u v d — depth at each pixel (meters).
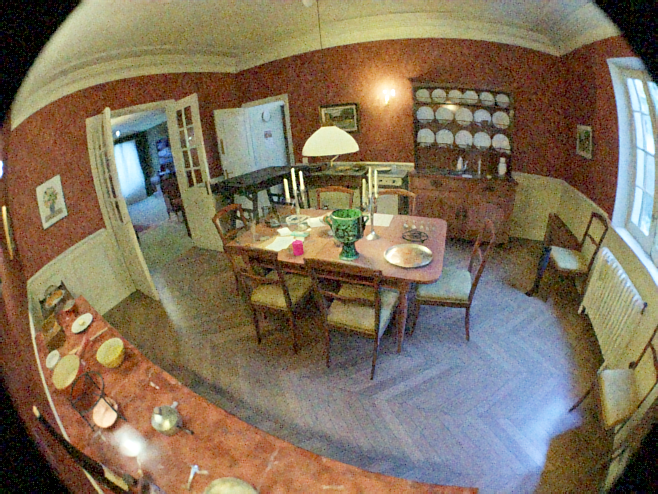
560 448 0.911
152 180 9.040
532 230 3.377
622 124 1.100
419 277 1.525
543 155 2.856
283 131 5.764
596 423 0.895
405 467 1.154
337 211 1.763
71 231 2.029
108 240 2.571
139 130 8.356
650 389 0.396
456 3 1.755
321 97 3.752
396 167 3.852
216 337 2.226
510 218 3.036
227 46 2.900
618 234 1.423
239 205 2.694
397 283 1.664
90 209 2.260
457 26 2.379
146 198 9.295
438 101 3.098
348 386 1.728
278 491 0.412
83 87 1.599
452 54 2.747
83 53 0.988
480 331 2.032
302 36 3.080
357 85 3.470
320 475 0.452
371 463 1.206
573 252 2.097
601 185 1.755
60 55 0.571
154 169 9.240
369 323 1.651
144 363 0.737
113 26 0.949
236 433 0.546
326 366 1.902
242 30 2.435
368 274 1.347
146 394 0.621
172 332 2.279
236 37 2.632
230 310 2.578
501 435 1.188
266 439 0.536
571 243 2.270
